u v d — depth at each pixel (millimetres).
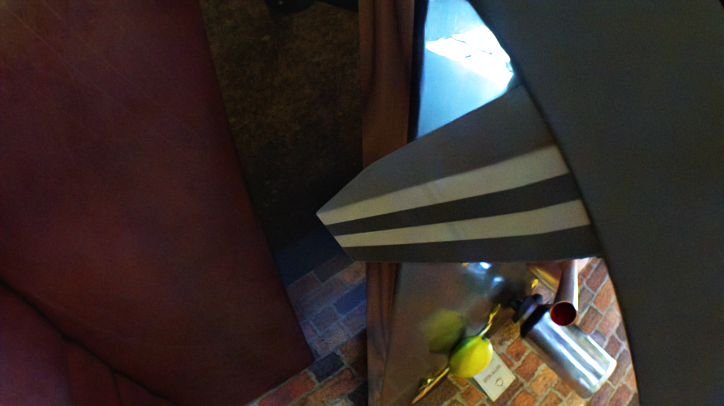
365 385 1048
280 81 953
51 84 244
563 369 650
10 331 245
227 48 791
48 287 351
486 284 442
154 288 489
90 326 432
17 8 172
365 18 128
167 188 418
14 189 263
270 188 1174
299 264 1355
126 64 292
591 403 917
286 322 808
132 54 291
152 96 335
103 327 452
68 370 341
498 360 862
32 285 329
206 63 358
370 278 264
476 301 470
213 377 758
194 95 369
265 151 1070
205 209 478
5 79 201
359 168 1411
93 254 387
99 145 322
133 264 441
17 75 209
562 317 356
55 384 284
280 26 844
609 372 590
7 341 233
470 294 410
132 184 380
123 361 520
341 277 1319
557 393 966
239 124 953
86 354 403
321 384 1053
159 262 472
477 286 409
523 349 1091
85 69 263
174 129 377
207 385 762
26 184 273
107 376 433
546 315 703
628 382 935
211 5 693
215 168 450
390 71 134
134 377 563
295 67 955
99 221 372
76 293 390
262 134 1025
